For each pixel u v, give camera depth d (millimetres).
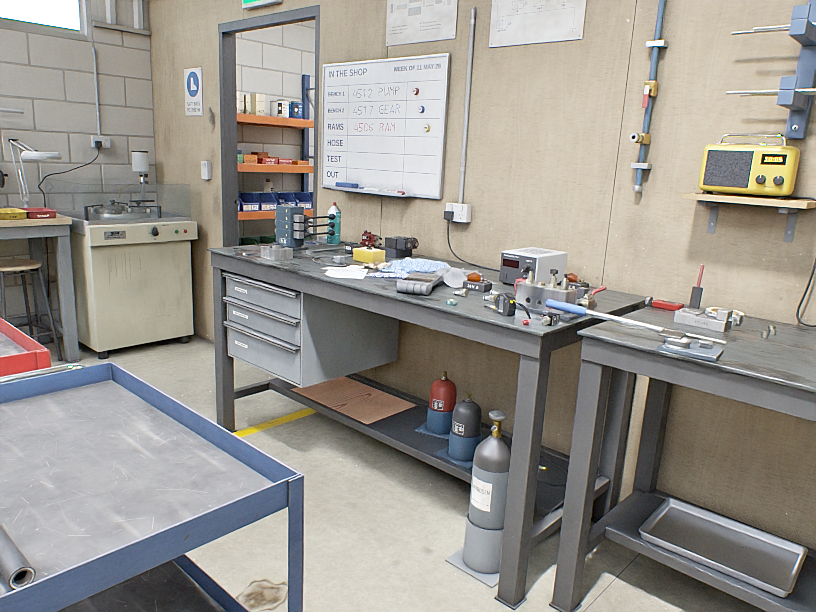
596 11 2244
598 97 2285
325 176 3350
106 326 3936
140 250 4001
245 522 915
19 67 3897
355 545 2218
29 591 703
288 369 2614
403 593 1986
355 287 2194
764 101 1928
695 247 2130
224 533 891
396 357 2969
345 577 2047
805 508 2014
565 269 2396
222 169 4046
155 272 4104
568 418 2565
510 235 2628
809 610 1689
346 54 3131
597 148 2316
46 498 950
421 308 2011
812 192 1878
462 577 2076
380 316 2831
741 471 2133
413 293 2098
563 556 1903
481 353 2823
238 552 2147
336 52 3177
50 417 1229
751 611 1977
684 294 2178
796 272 1937
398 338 3170
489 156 2643
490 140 2628
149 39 4441
